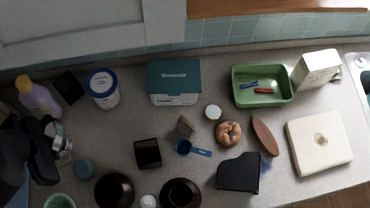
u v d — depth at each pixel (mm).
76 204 1015
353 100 1203
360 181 1070
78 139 1106
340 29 1216
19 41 510
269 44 1243
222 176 997
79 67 1175
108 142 1106
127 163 1080
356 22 1177
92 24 518
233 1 709
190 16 693
